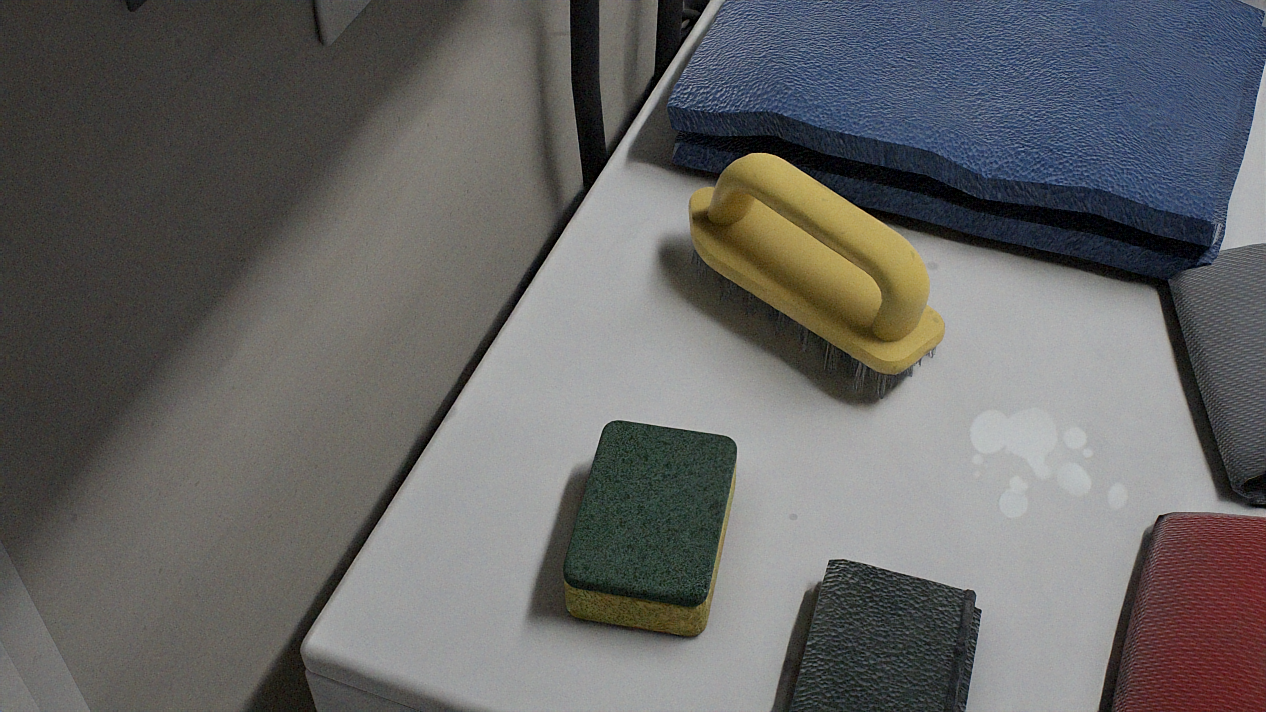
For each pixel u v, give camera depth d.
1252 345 0.756
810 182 0.765
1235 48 0.896
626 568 0.669
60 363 0.553
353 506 0.826
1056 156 0.813
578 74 0.904
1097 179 0.802
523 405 0.779
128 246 0.573
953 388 0.782
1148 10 0.909
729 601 0.695
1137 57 0.873
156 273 0.595
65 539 0.584
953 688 0.636
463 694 0.664
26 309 0.527
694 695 0.662
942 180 0.833
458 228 0.861
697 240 0.810
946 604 0.669
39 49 0.499
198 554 0.683
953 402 0.776
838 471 0.746
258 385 0.693
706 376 0.791
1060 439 0.758
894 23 0.904
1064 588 0.697
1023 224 0.834
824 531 0.721
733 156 0.879
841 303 0.773
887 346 0.752
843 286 0.782
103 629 0.626
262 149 0.644
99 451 0.590
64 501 0.577
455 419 0.773
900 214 0.860
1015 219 0.834
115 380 0.588
